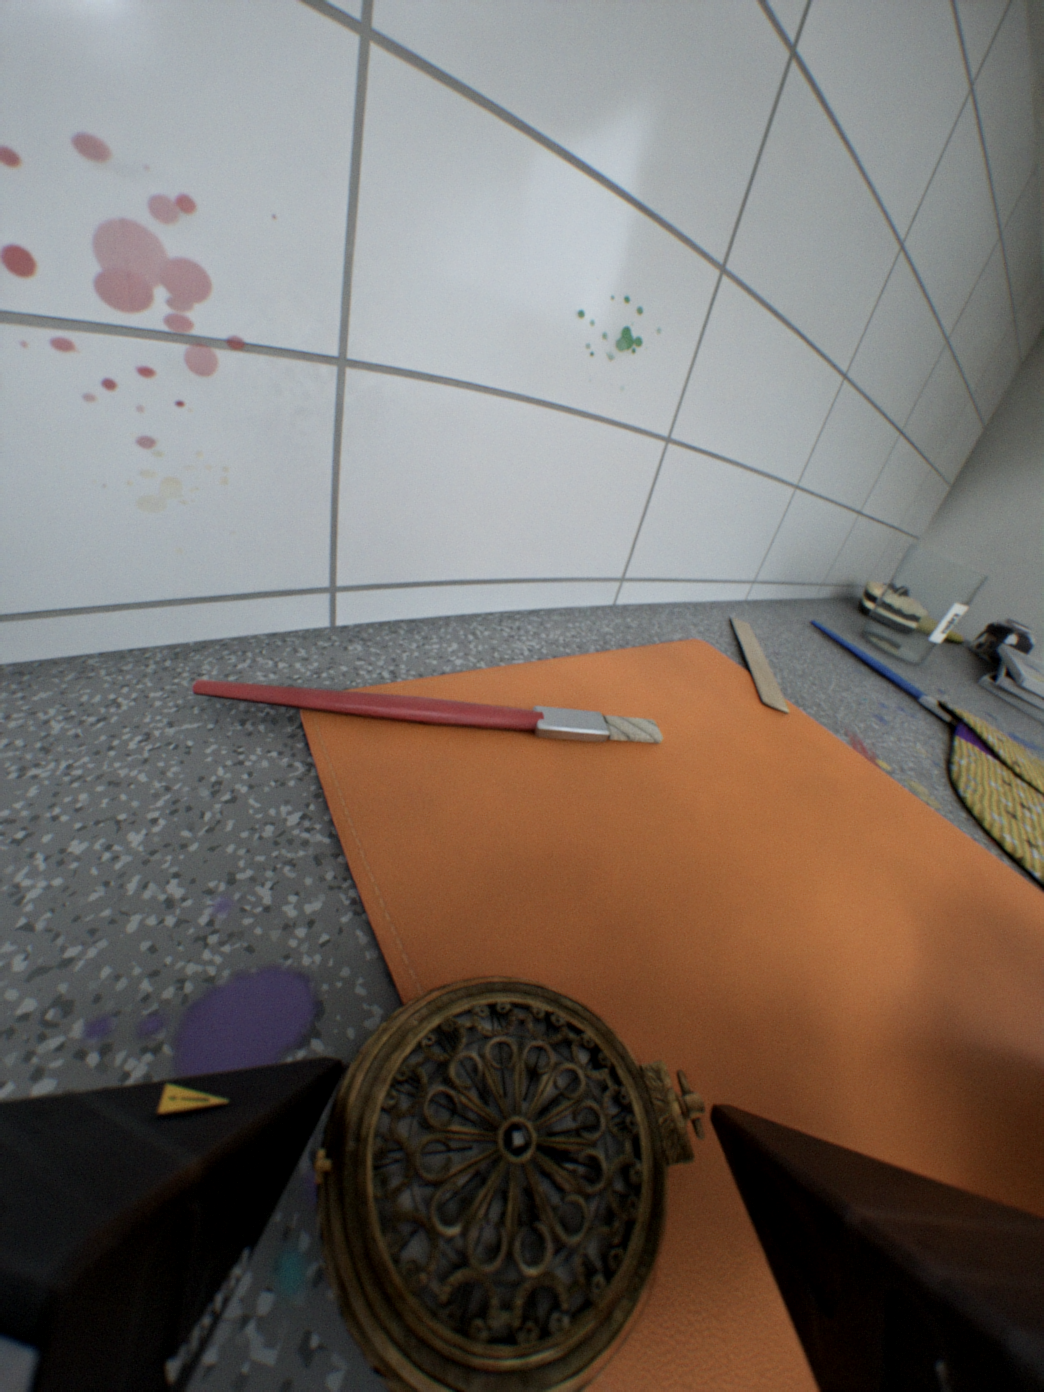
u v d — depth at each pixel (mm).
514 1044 66
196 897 97
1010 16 182
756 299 226
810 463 358
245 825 117
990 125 228
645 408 236
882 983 111
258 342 133
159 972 82
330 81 99
